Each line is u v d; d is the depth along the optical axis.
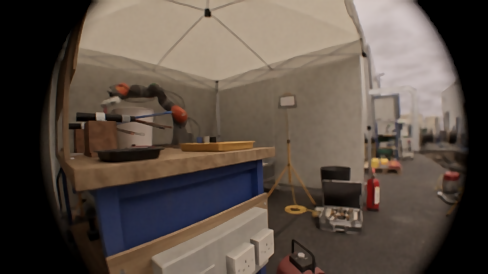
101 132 0.574
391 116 10.934
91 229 1.170
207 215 0.588
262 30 2.687
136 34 2.415
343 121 2.649
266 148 0.735
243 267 0.506
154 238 0.448
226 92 4.039
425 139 10.270
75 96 2.158
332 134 2.753
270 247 0.621
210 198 0.599
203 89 3.910
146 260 0.383
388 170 4.390
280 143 3.287
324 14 2.168
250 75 3.712
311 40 2.719
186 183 0.498
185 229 0.470
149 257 0.389
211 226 0.539
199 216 0.563
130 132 0.997
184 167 0.445
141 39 2.529
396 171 4.277
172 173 0.419
